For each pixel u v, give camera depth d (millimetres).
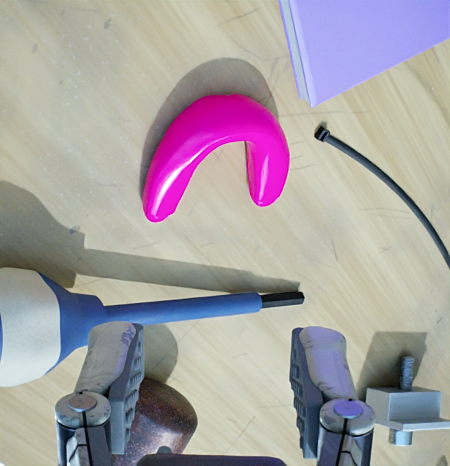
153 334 440
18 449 438
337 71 396
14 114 350
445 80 441
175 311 415
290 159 423
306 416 214
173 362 455
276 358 488
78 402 208
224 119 373
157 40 362
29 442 439
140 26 355
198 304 423
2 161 358
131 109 372
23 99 349
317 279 471
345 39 389
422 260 501
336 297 485
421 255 498
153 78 370
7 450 435
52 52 345
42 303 357
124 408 214
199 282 436
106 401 210
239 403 493
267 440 520
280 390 502
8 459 439
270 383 496
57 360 365
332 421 205
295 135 417
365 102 426
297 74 398
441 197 482
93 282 408
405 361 530
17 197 369
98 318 384
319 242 458
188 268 429
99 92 362
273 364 489
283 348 486
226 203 419
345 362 230
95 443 197
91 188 383
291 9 370
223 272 440
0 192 365
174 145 375
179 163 376
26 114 353
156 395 431
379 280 493
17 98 348
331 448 197
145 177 392
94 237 396
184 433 427
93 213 390
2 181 363
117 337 235
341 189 447
